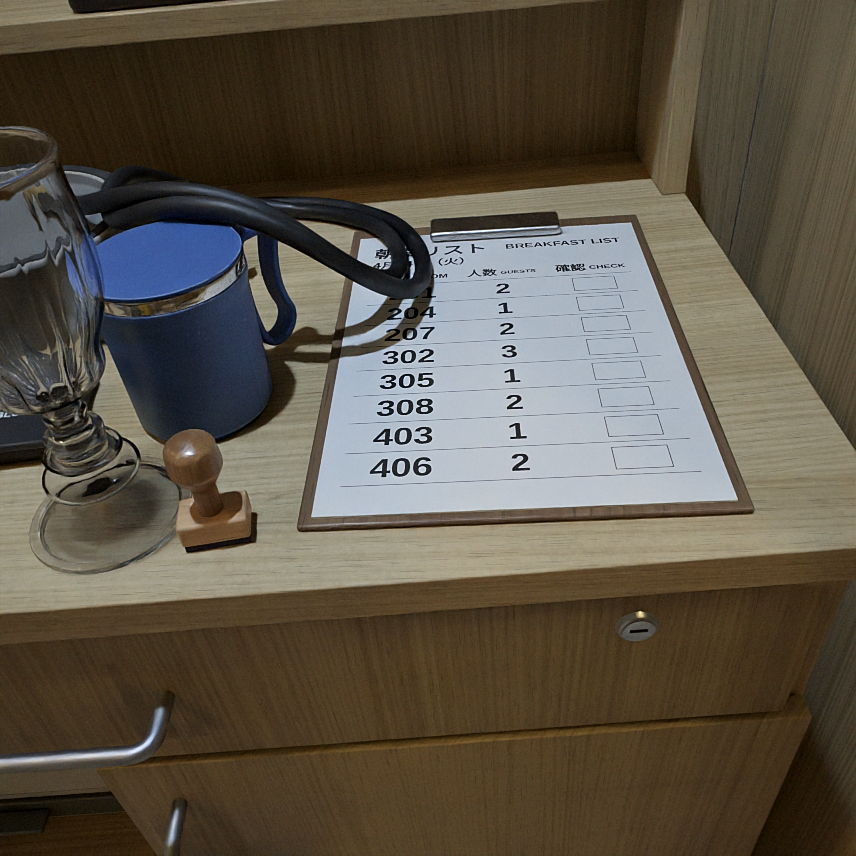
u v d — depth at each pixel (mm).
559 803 549
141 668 427
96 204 483
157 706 434
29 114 692
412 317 532
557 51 675
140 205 452
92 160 720
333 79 683
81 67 669
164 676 432
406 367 490
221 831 557
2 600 379
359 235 632
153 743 419
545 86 693
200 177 734
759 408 444
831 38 597
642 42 673
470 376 478
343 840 574
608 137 724
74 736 469
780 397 450
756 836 597
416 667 436
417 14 561
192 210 437
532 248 593
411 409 458
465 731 482
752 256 779
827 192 622
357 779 516
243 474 434
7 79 672
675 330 501
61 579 386
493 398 460
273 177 736
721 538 375
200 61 669
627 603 406
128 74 674
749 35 699
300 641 416
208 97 688
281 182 734
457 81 688
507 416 447
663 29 614
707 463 407
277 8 555
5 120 694
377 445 436
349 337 520
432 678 444
